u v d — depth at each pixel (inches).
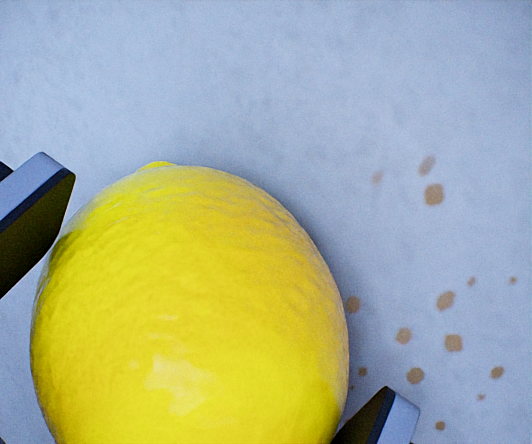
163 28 6.32
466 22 4.73
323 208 6.06
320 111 5.71
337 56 5.42
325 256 6.25
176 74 6.44
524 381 5.53
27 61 7.64
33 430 11.17
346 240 6.05
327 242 6.18
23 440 11.59
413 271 5.77
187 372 4.27
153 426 4.27
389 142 5.45
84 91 7.26
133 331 4.37
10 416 11.51
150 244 4.66
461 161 5.16
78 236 5.02
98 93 7.15
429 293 5.76
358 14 5.18
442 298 5.68
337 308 5.11
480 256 5.36
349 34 5.29
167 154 6.90
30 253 5.00
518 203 5.01
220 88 6.21
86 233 4.98
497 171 5.02
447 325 5.78
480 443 6.03
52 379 4.64
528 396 5.56
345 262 6.15
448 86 4.99
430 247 5.60
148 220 4.81
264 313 4.52
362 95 5.43
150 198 5.02
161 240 4.67
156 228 4.75
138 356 4.32
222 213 4.91
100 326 4.46
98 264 4.68
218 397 4.27
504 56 4.66
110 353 4.38
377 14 5.09
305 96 5.74
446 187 5.31
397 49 5.11
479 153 5.05
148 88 6.71
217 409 4.27
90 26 6.85
